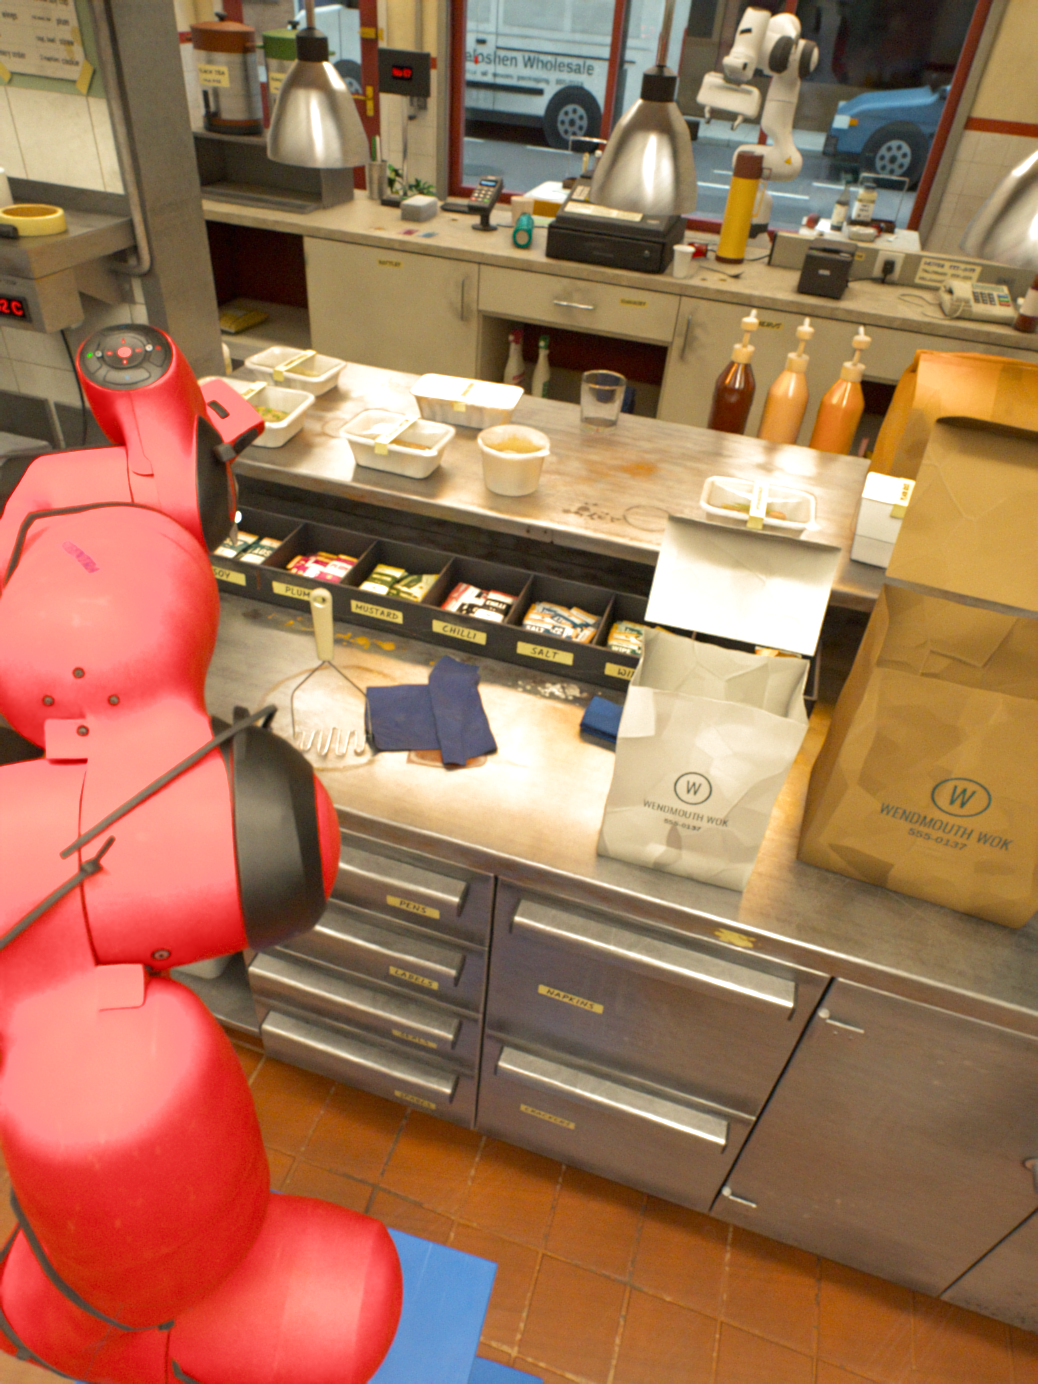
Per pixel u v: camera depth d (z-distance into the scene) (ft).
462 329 10.534
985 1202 3.891
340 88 4.307
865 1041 3.477
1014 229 3.677
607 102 16.558
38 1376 4.476
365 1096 5.674
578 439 5.368
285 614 4.628
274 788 1.355
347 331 11.000
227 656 4.327
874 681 2.961
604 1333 4.776
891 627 3.423
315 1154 5.384
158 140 4.702
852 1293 5.001
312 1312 1.707
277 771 1.377
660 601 3.200
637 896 3.384
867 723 3.060
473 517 4.632
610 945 3.469
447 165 17.878
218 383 2.755
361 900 3.987
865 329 9.211
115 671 1.339
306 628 4.546
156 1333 1.684
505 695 4.238
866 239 14.674
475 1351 2.709
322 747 3.881
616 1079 4.212
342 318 10.917
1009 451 3.141
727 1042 3.772
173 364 2.224
